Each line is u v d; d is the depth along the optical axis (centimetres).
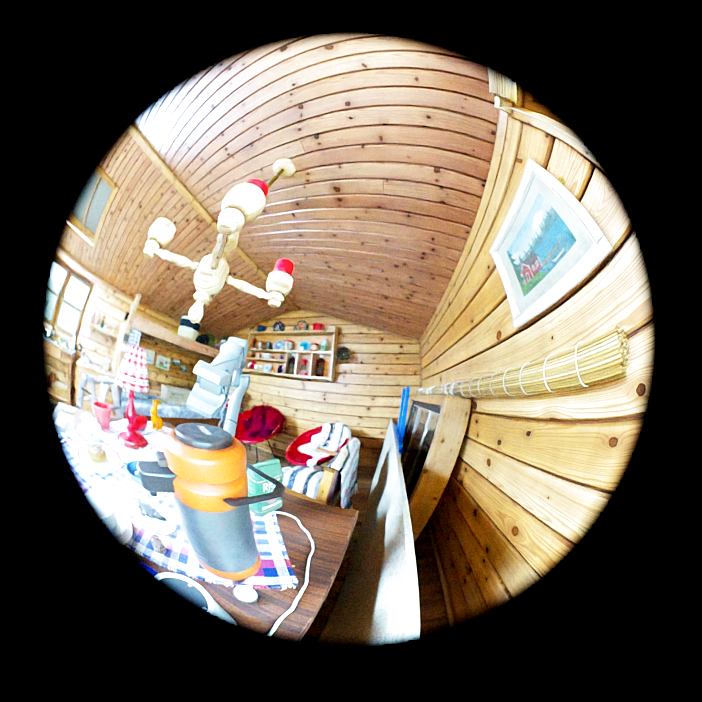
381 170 50.9
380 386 222.0
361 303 188.2
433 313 149.6
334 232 99.6
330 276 155.9
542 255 23.1
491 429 49.5
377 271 125.2
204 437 15.2
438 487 60.9
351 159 48.9
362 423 212.3
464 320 86.6
